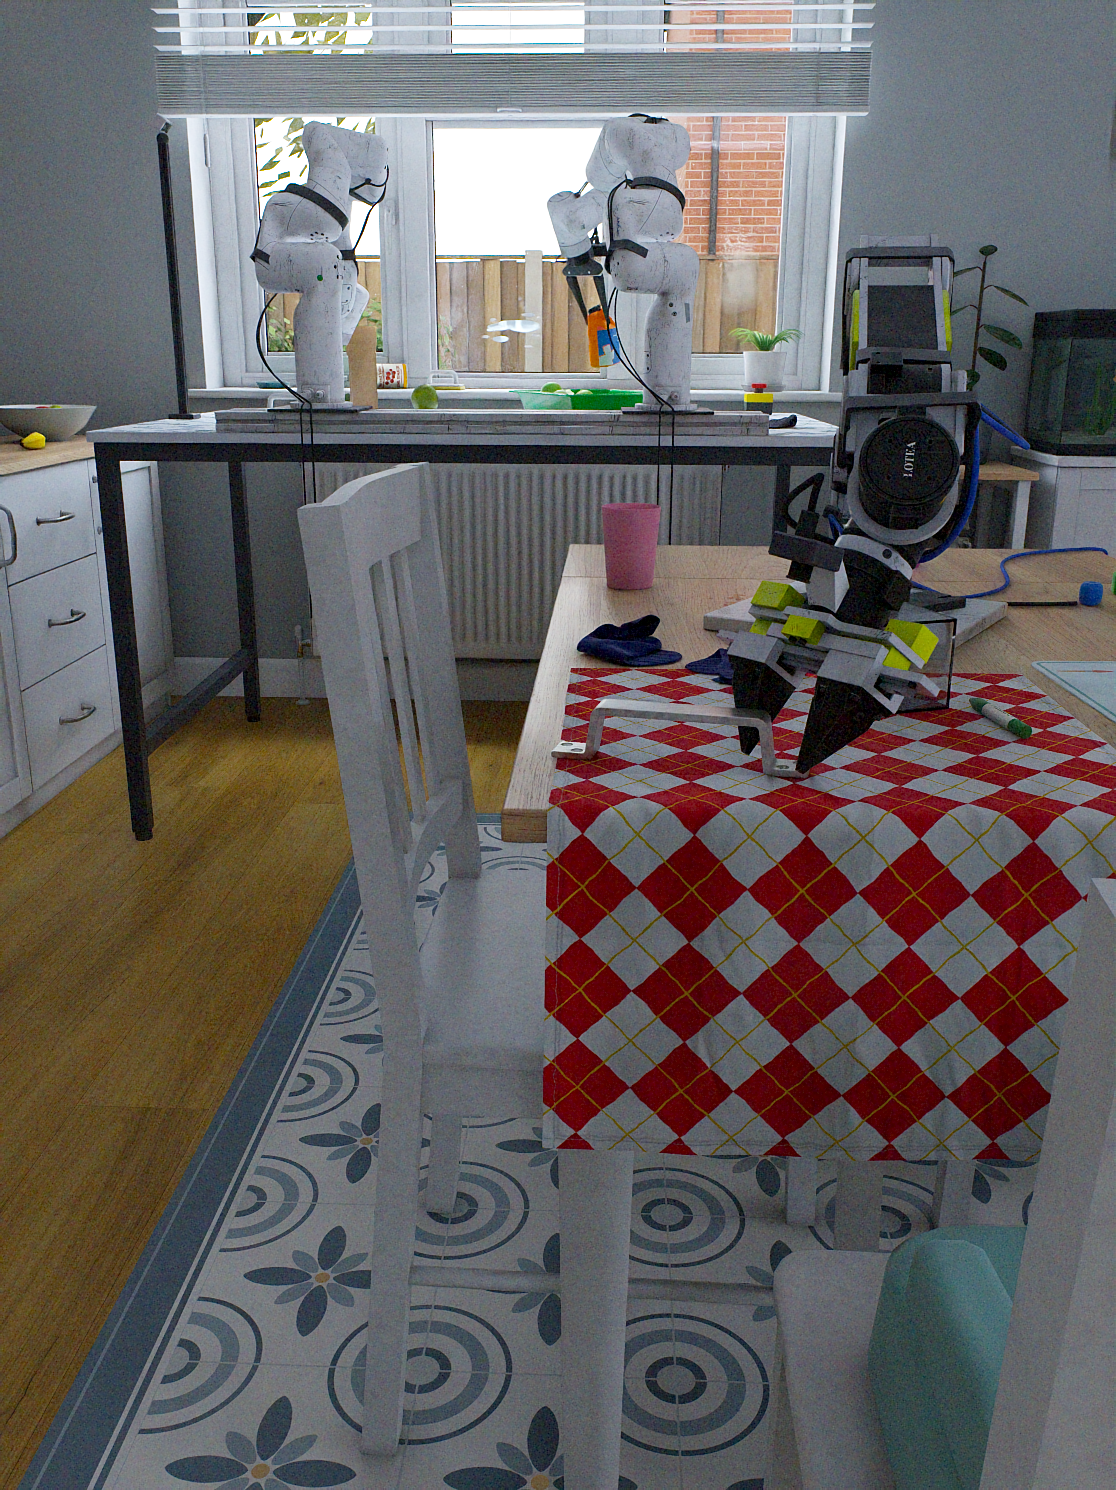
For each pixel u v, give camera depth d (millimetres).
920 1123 878
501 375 3872
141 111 3530
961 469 3390
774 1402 871
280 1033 2025
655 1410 1307
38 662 2926
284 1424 1288
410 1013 1107
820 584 871
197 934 2370
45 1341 1397
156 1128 1779
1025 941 839
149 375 3737
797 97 3378
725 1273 1502
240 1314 1435
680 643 1307
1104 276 3543
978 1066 865
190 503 3841
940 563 1811
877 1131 879
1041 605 1501
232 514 3546
